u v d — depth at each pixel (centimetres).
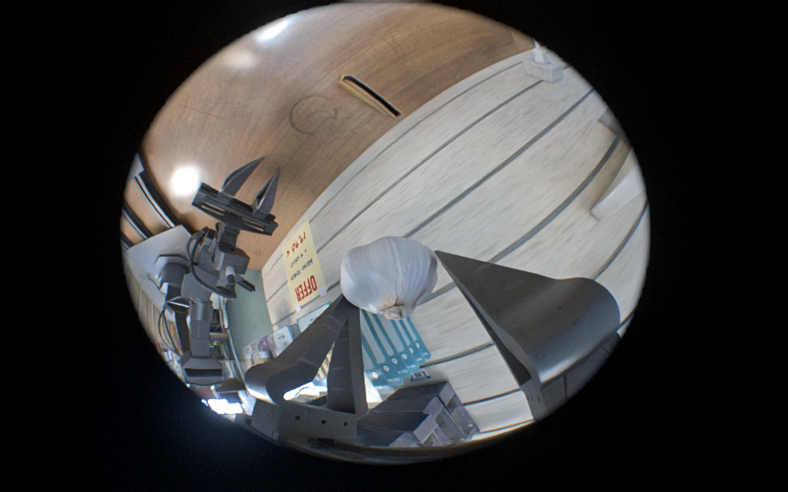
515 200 18.1
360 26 11.2
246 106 17.4
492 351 14.9
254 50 8.7
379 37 14.2
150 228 18.8
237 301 96.5
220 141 19.7
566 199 14.4
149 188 12.8
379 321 17.9
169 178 16.7
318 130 28.4
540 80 15.0
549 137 15.4
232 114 17.1
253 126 21.4
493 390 12.2
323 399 20.4
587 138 11.1
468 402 13.4
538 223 16.2
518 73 17.8
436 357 18.4
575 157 13.0
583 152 12.0
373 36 13.8
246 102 16.8
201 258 19.1
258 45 8.1
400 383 12.5
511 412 8.5
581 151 12.2
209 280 19.7
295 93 20.0
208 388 228.6
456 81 26.3
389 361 13.9
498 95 20.8
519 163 18.2
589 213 11.7
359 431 7.9
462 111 24.8
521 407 8.2
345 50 15.5
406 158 29.6
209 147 19.1
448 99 27.2
